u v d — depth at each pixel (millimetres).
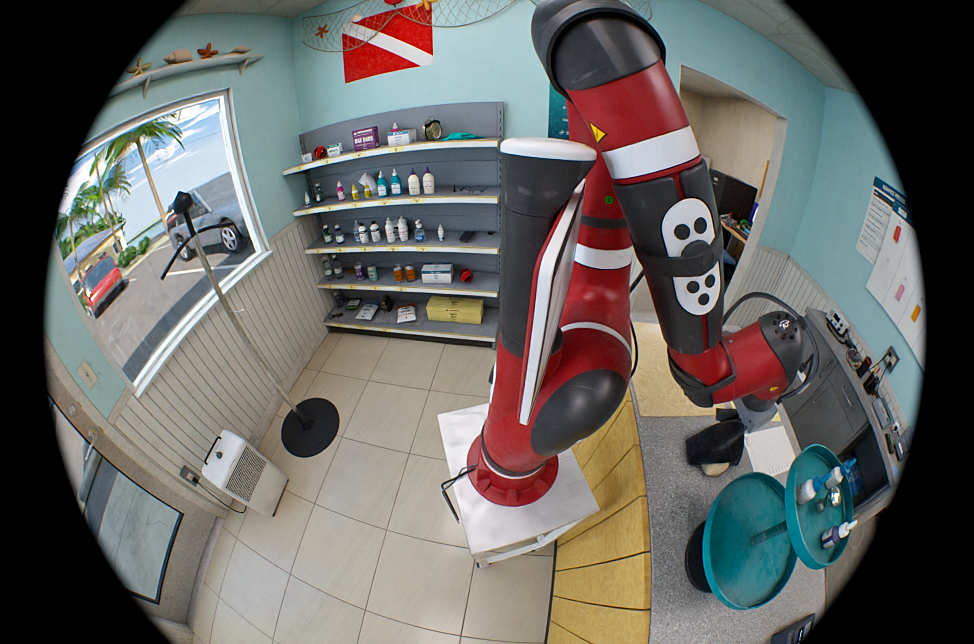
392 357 2046
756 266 1591
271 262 1520
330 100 1326
